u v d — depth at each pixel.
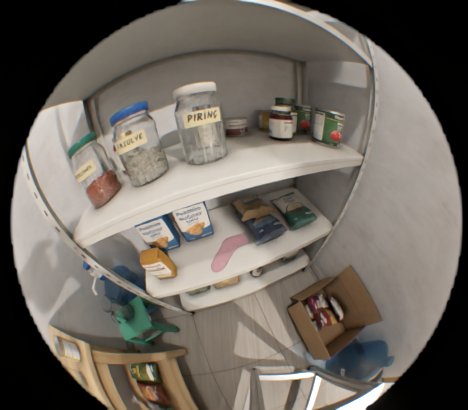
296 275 0.928
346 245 0.576
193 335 0.692
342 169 0.479
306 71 0.306
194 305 0.730
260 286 0.788
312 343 0.478
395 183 0.247
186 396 0.269
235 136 0.411
